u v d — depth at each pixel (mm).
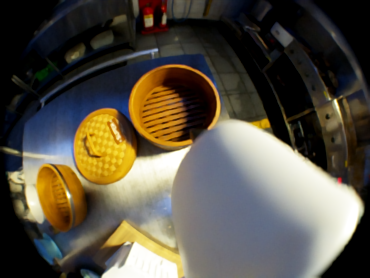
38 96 826
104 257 144
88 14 408
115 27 999
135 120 170
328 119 533
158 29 1289
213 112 207
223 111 266
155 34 1272
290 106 1118
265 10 813
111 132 191
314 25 443
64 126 202
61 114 204
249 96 1261
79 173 193
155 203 211
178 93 245
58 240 124
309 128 1138
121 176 189
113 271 89
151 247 173
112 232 181
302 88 1209
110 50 1133
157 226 201
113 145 189
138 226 195
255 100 1266
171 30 1327
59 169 142
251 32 1031
